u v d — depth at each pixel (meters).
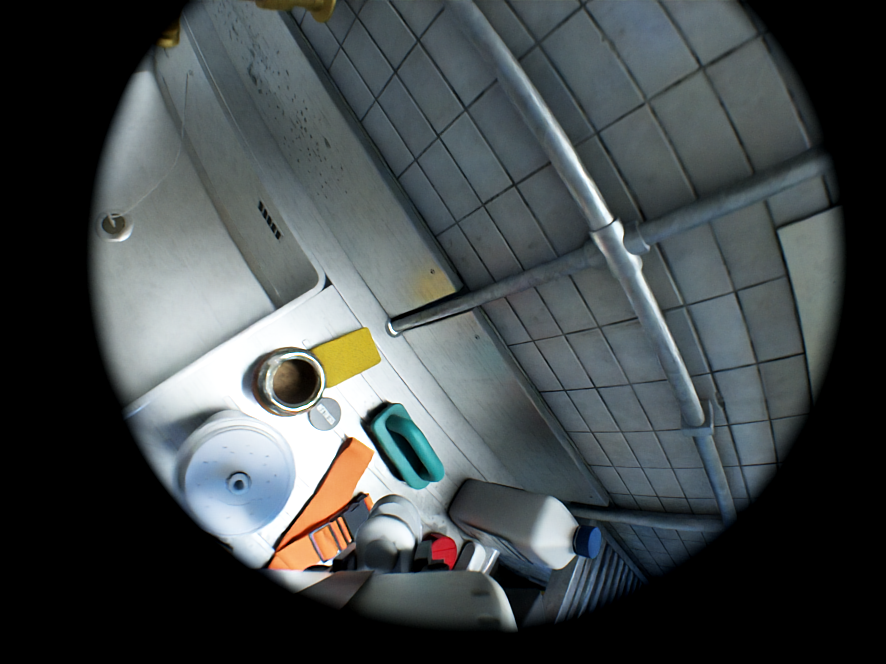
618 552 0.508
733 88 0.175
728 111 0.184
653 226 0.227
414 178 0.384
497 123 0.292
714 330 0.260
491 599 0.057
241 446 0.184
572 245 0.309
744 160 0.192
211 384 0.315
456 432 0.537
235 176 0.504
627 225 0.244
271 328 0.395
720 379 0.275
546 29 0.227
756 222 0.204
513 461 0.549
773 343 0.229
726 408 0.283
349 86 0.371
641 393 0.341
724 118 0.188
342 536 0.325
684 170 0.221
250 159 0.451
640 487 0.421
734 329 0.248
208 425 0.181
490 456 0.567
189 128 0.559
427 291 0.440
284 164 0.493
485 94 0.284
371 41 0.322
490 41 0.222
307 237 0.480
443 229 0.397
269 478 0.188
